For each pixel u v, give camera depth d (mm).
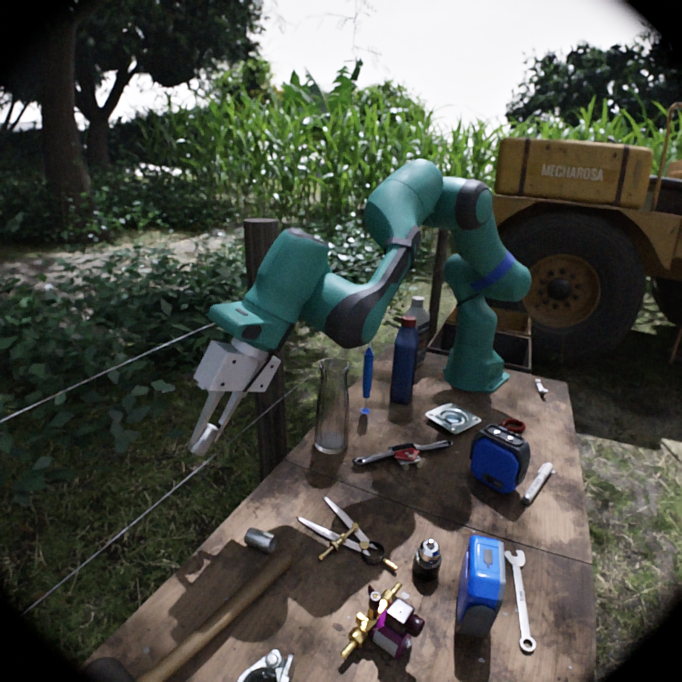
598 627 1183
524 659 439
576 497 721
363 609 513
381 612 483
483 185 742
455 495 730
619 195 2599
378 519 671
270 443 1033
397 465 808
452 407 1000
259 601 517
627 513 1704
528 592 534
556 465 815
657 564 1407
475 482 765
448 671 431
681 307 3595
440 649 459
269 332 534
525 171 2835
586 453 2156
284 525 650
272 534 600
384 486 749
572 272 3057
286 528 644
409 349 974
